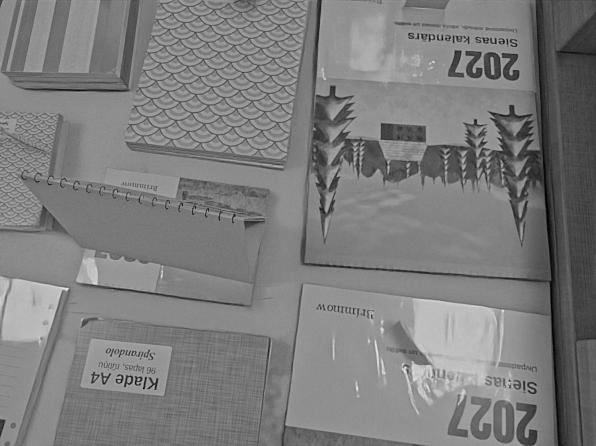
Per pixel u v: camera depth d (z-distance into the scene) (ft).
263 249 1.676
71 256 1.663
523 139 1.756
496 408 1.504
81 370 1.459
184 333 1.493
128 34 1.825
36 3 1.823
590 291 1.575
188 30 1.832
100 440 1.401
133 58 1.889
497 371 1.537
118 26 1.795
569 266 1.601
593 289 1.577
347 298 1.604
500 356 1.551
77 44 1.769
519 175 1.713
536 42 1.941
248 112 1.729
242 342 1.486
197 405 1.431
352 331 1.571
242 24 1.842
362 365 1.540
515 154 1.738
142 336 1.490
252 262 1.603
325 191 1.690
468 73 1.839
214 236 1.281
